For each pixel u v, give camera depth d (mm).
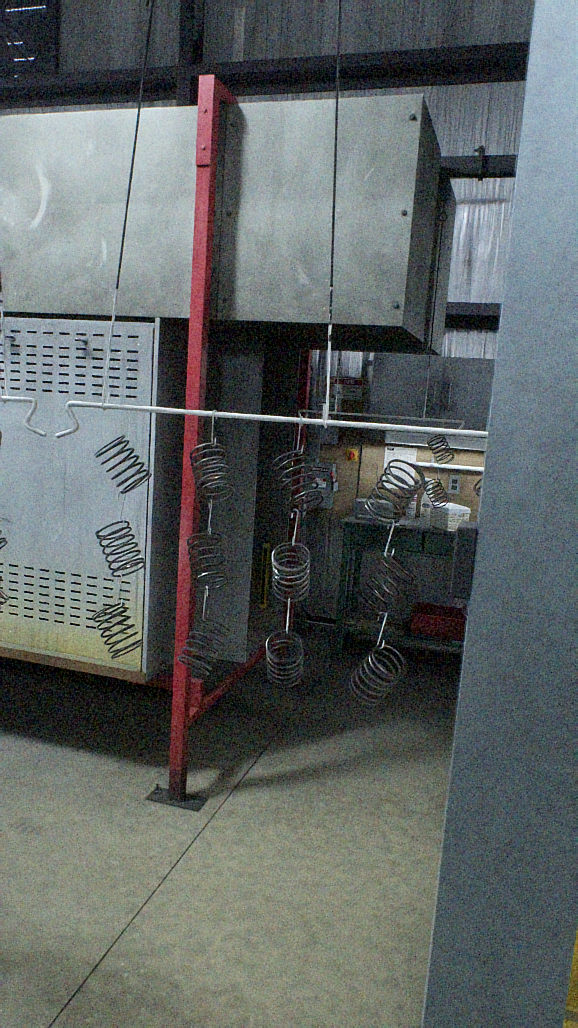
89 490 3005
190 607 2875
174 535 3151
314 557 5560
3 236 2988
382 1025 1994
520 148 420
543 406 435
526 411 438
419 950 2280
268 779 3245
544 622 451
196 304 2693
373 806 3083
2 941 2201
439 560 5290
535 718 460
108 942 2226
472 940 492
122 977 2097
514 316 433
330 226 2602
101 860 2610
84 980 2077
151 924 2313
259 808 3010
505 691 464
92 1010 1979
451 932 496
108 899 2413
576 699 452
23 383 3028
